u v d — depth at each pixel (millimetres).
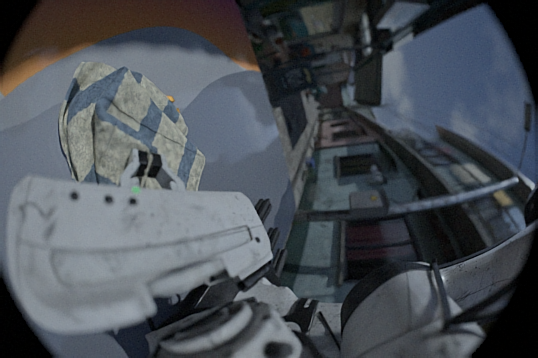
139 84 126
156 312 121
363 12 2372
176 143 183
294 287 1541
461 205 889
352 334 53
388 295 62
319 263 1750
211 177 268
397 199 2143
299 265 1824
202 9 239
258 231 141
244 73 406
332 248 1893
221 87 310
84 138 76
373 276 95
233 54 359
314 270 1679
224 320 56
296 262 1884
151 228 70
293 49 5654
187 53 220
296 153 3766
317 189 3365
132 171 89
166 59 182
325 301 1242
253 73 460
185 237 84
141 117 131
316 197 3114
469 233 628
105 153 92
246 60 424
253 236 132
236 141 347
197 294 187
